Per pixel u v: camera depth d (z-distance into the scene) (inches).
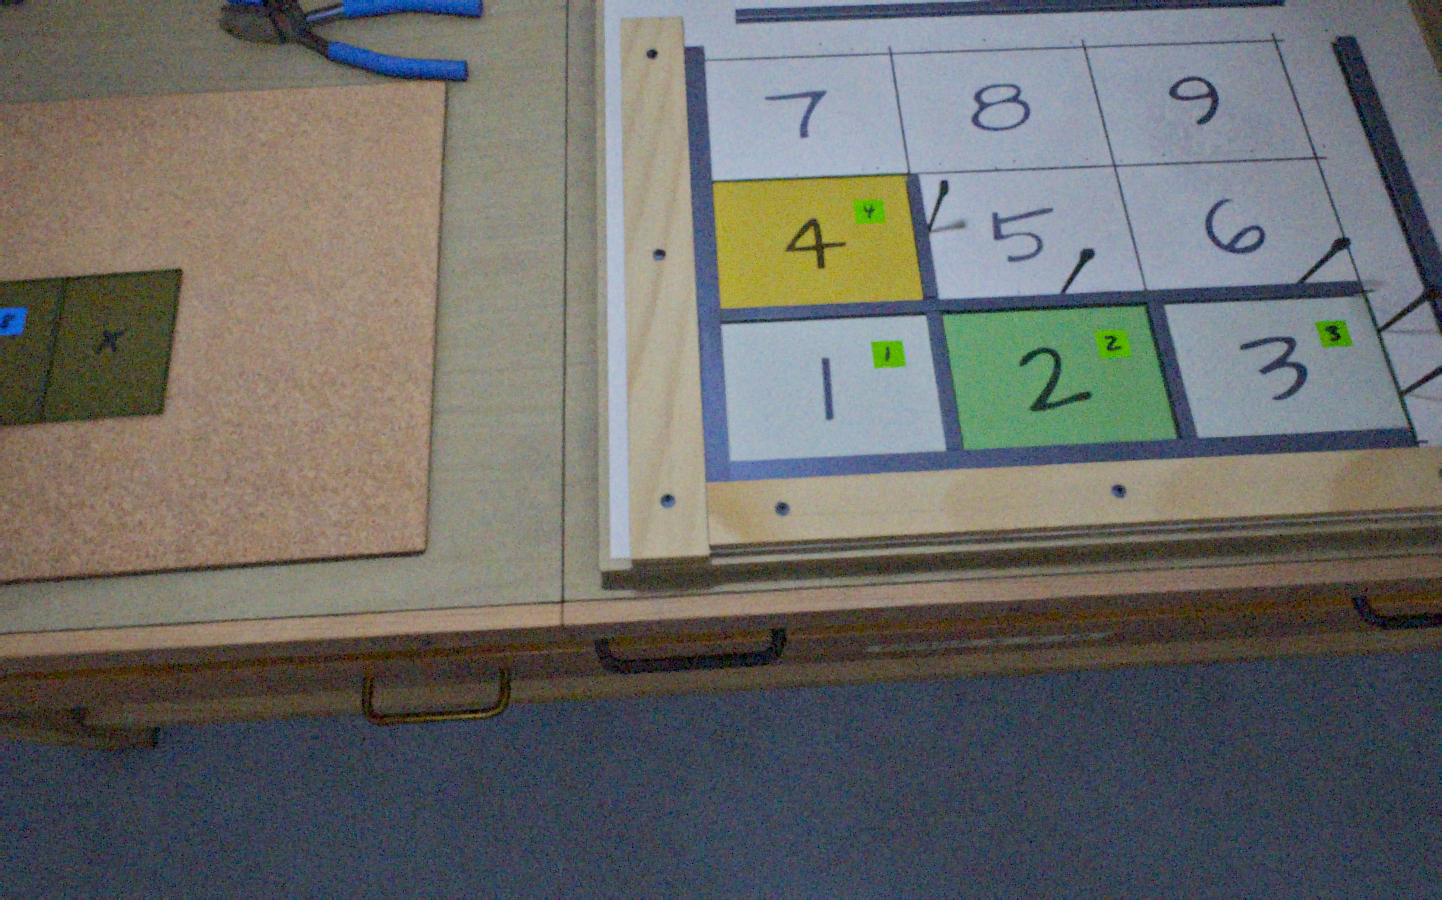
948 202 22.29
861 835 50.39
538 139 23.65
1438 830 50.94
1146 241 21.97
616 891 49.22
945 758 51.90
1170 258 21.81
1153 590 19.65
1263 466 19.44
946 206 22.24
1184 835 50.64
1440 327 21.21
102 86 24.07
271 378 20.86
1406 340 21.11
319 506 19.79
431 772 51.23
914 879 49.64
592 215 22.84
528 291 22.04
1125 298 21.11
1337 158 22.94
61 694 31.04
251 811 50.37
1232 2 24.66
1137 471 19.35
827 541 18.94
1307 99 23.60
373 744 51.71
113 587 19.33
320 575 19.49
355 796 50.72
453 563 19.62
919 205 21.95
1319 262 20.67
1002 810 50.96
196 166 22.92
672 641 29.58
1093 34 24.28
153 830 49.96
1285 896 49.63
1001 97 23.47
